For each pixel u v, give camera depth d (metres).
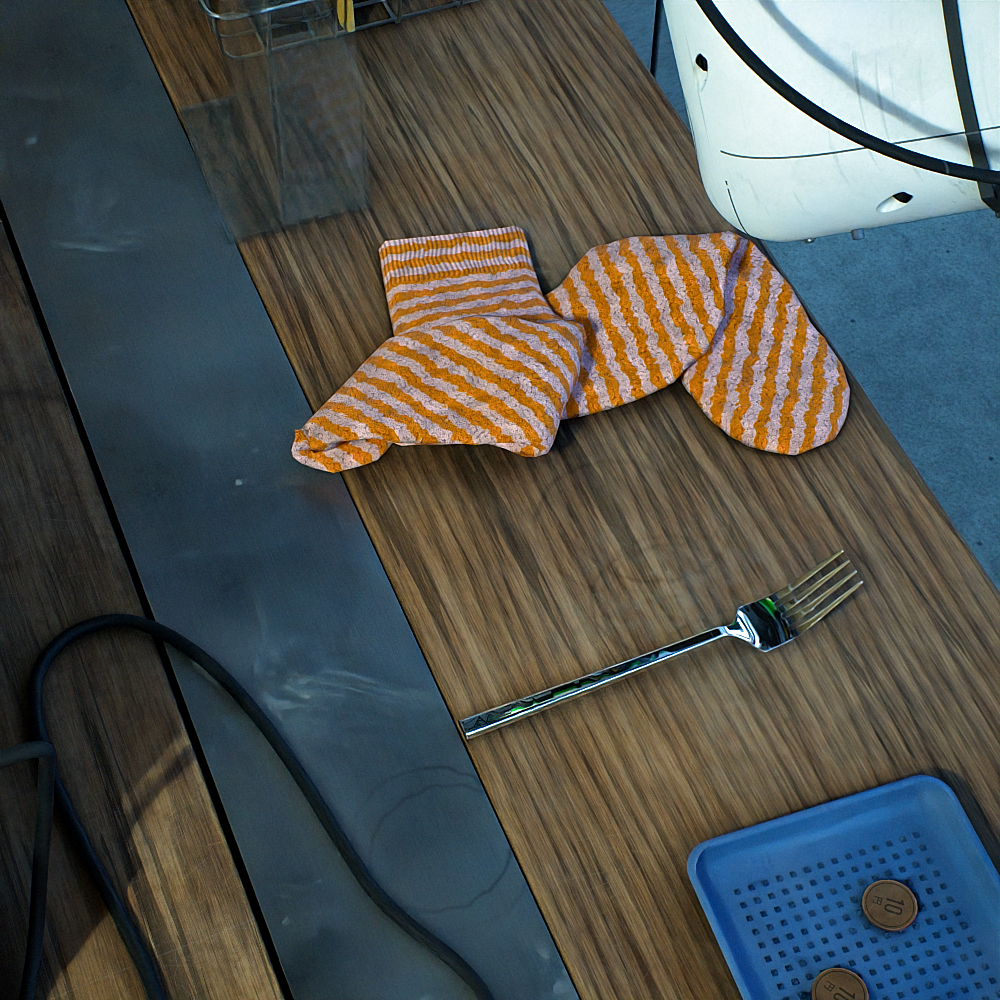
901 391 2.246
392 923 0.871
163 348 1.067
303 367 1.060
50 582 0.978
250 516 1.001
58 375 1.172
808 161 0.701
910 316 2.314
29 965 0.843
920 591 0.979
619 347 1.054
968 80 0.672
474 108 1.182
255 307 1.085
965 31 0.670
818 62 0.685
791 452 1.025
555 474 1.020
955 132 0.682
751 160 0.711
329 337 1.073
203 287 1.094
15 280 1.098
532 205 1.134
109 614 0.959
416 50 1.212
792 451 1.025
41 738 0.919
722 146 0.718
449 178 1.147
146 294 1.090
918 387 2.250
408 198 1.136
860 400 1.051
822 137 0.695
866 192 0.707
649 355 1.050
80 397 1.046
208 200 1.133
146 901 0.878
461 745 0.924
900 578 0.984
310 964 0.859
